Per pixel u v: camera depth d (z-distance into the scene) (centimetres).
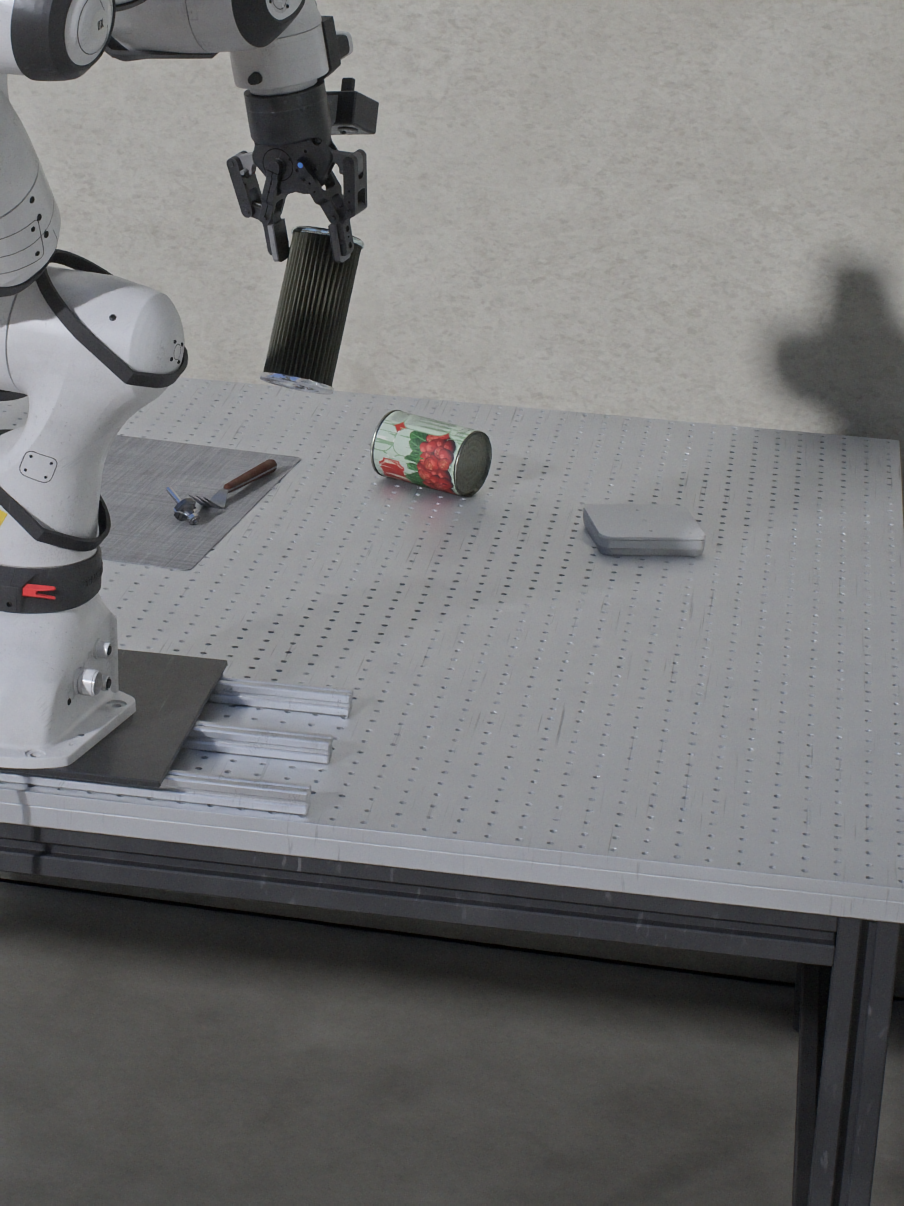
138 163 393.9
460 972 402.0
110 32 245.2
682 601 314.8
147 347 258.7
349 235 294.0
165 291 397.3
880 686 293.7
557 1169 354.7
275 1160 354.4
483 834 257.5
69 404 261.0
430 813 261.3
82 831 262.7
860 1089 256.5
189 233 394.7
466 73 381.7
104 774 259.9
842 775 272.4
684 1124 365.8
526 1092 371.9
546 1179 352.5
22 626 265.1
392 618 306.9
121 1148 355.8
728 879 252.8
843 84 371.8
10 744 262.2
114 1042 380.3
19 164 247.5
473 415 376.8
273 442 362.9
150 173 393.9
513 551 328.0
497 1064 378.4
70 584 267.1
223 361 397.9
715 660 298.8
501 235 385.7
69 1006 388.9
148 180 394.2
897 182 373.2
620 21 375.9
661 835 258.6
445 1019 389.3
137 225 396.0
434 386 392.5
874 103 371.5
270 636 300.7
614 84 377.9
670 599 315.3
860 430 381.7
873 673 297.0
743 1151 360.1
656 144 378.6
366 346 393.2
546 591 316.2
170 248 395.8
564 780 269.1
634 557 327.6
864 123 372.3
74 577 267.4
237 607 308.3
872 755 277.1
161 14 278.7
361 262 390.6
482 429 371.2
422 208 387.1
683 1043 385.3
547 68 379.3
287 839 259.3
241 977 398.4
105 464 351.8
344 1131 361.4
